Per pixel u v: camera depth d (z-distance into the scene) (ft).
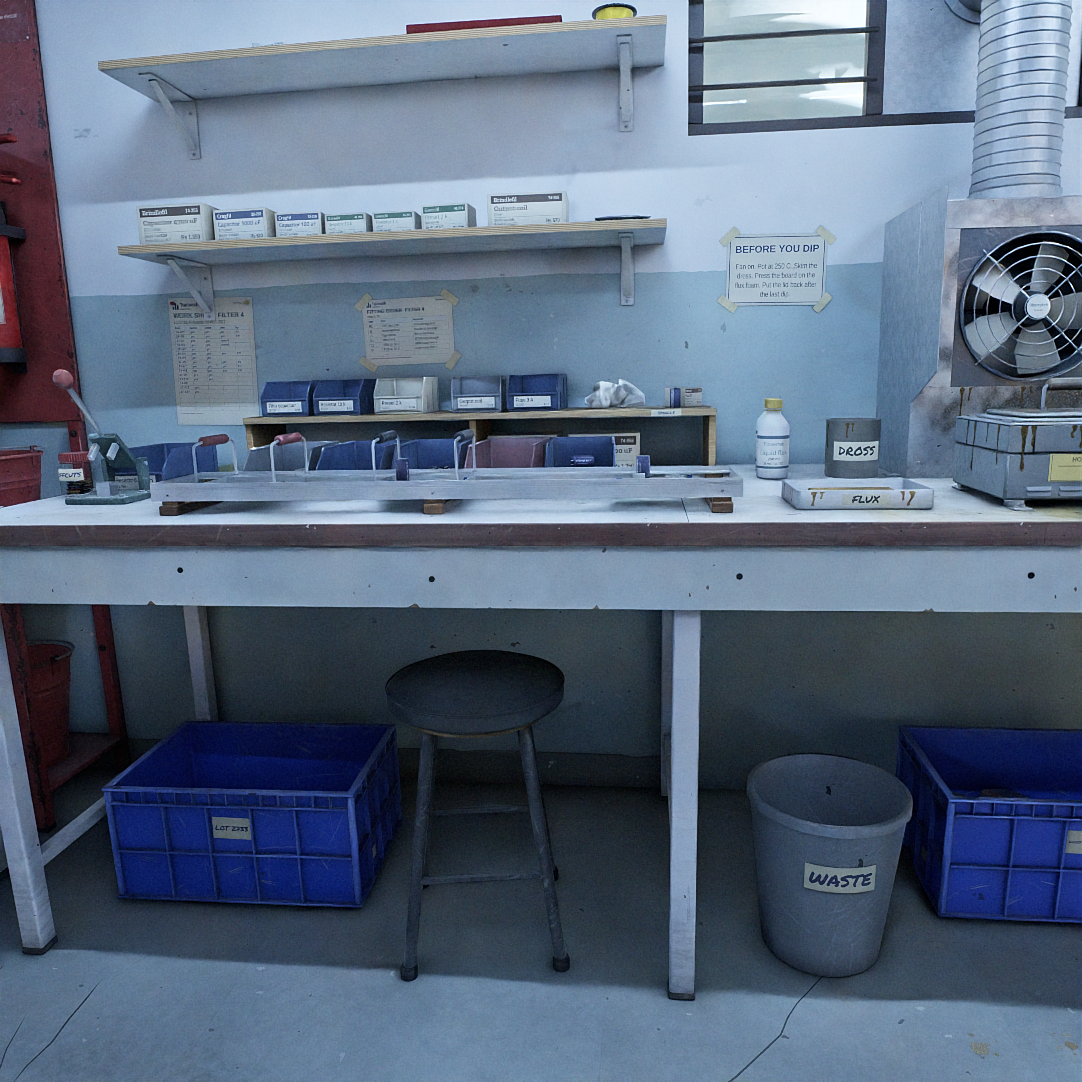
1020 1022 4.159
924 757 5.319
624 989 4.489
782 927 4.590
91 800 6.684
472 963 4.721
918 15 5.534
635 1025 4.233
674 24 5.569
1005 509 3.929
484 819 6.279
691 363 6.009
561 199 5.395
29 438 6.731
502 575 3.974
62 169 6.251
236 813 5.164
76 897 5.399
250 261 6.158
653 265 5.902
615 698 6.596
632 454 5.675
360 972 4.666
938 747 5.773
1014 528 3.618
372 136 5.944
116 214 6.274
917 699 6.315
